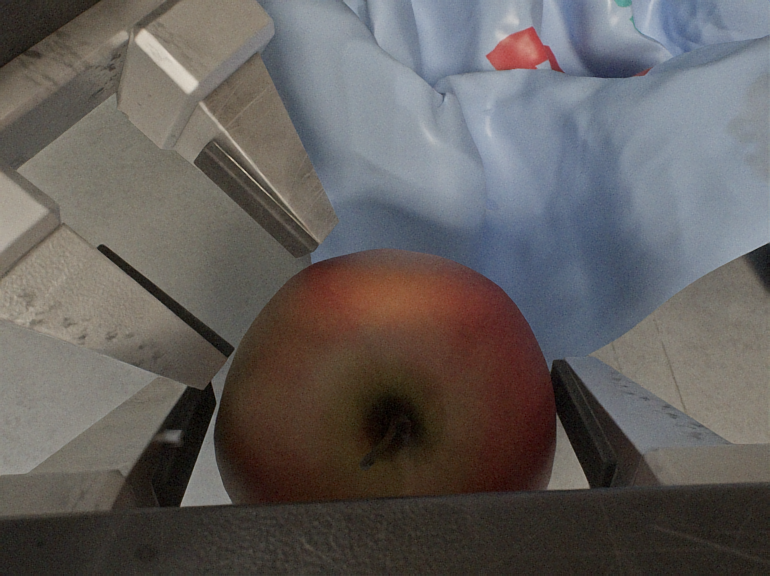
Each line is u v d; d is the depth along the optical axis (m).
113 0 0.070
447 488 0.073
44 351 0.162
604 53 0.174
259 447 0.073
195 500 0.150
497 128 0.152
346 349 0.074
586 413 0.084
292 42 0.133
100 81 0.077
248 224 0.179
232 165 0.083
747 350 0.170
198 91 0.073
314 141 0.147
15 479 0.062
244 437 0.075
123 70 0.080
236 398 0.080
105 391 0.159
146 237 0.176
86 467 0.068
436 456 0.075
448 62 0.187
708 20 0.164
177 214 0.179
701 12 0.165
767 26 0.155
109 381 0.160
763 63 0.096
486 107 0.152
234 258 0.174
